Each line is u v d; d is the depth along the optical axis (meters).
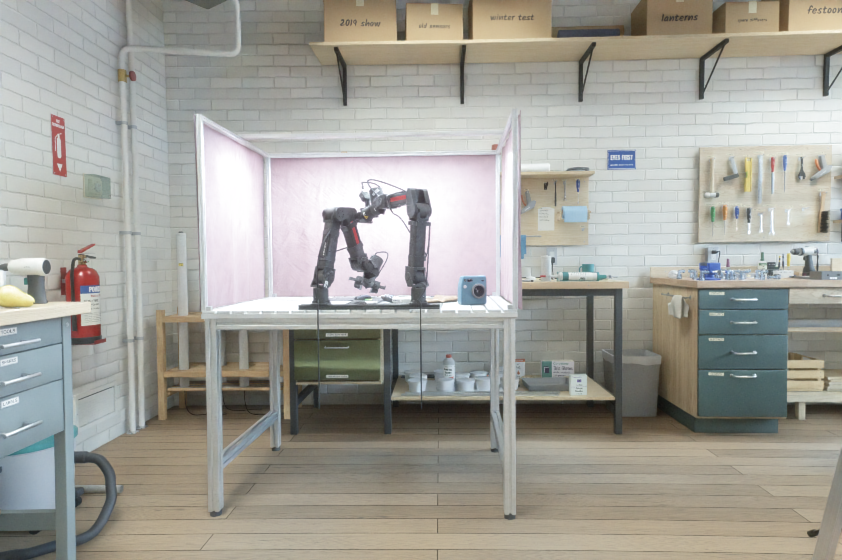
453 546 1.962
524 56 3.672
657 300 3.708
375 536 2.038
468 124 3.805
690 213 3.796
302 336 3.189
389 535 2.044
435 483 2.510
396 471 2.655
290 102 3.825
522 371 3.718
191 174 3.858
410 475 2.604
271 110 3.830
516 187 2.099
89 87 3.013
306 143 3.833
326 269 2.182
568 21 3.766
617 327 3.167
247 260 2.694
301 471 2.668
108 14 3.198
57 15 2.778
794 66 3.747
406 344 3.870
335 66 3.810
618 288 3.112
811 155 3.733
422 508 2.260
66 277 2.724
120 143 3.291
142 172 3.526
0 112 2.412
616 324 3.167
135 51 3.469
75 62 2.903
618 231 3.811
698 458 2.810
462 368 3.868
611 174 3.798
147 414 3.565
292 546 1.975
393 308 2.149
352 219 2.286
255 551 1.945
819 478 2.563
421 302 2.146
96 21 3.086
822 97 3.751
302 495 2.397
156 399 3.677
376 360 3.185
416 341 3.868
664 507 2.262
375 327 2.153
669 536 2.029
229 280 2.468
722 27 3.451
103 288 3.111
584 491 2.416
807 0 3.406
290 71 3.817
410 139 3.817
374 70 3.805
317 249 2.969
